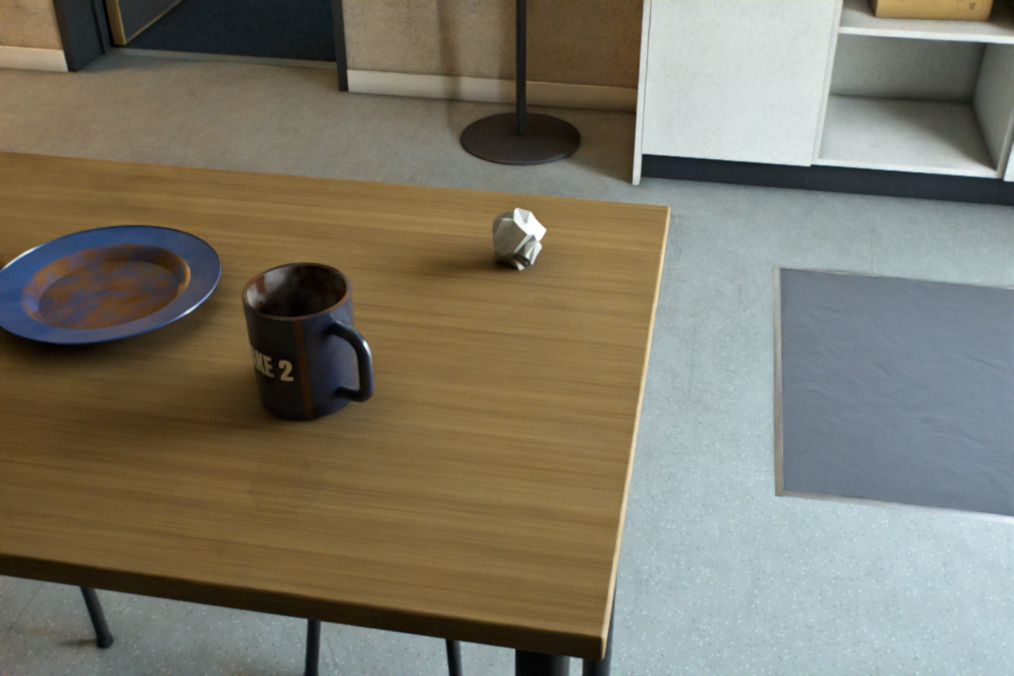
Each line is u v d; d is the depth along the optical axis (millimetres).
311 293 915
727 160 3392
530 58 3847
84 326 994
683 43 3168
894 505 2271
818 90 3172
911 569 2134
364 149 3639
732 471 2363
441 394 921
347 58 3968
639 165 3392
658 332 2783
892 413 2512
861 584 2104
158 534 791
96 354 968
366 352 843
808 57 3127
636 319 1009
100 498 821
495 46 3847
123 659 1968
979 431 2460
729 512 2262
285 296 912
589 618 727
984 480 2331
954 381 2608
